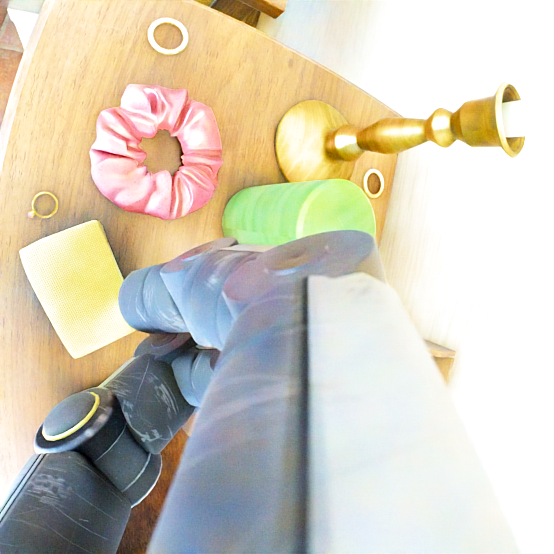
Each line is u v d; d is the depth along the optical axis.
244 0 0.335
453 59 0.348
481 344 0.297
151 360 0.099
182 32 0.231
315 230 0.195
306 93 0.308
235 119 0.276
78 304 0.219
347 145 0.270
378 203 0.386
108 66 0.212
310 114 0.296
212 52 0.252
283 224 0.201
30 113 0.191
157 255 0.264
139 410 0.086
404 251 0.397
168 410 0.092
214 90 0.261
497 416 0.269
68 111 0.206
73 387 0.243
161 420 0.089
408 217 0.397
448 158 0.353
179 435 0.229
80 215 0.226
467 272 0.322
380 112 0.364
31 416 0.226
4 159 0.188
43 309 0.222
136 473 0.079
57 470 0.060
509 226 0.286
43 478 0.057
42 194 0.208
